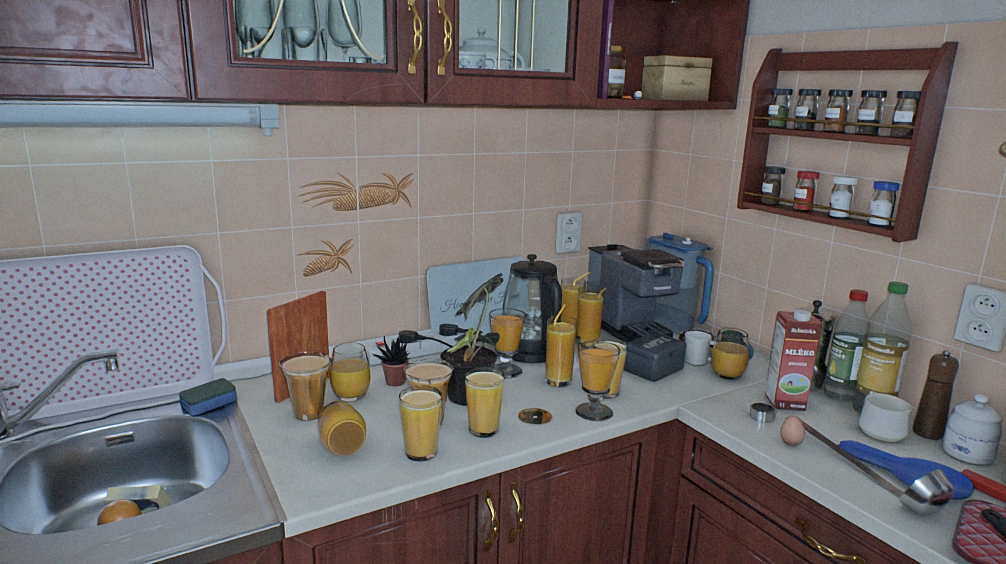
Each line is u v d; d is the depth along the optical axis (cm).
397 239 161.3
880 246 140.5
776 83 157.0
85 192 125.7
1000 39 117.4
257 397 138.1
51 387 120.9
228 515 101.1
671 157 189.7
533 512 130.9
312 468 113.4
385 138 153.1
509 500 125.8
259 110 130.3
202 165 134.8
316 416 129.8
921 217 132.6
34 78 92.7
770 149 161.0
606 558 146.4
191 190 135.0
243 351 149.1
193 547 93.4
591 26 137.4
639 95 157.0
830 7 144.3
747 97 164.9
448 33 118.4
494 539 122.8
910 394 138.8
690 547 145.9
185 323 139.5
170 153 131.3
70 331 129.1
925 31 127.9
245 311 147.0
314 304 140.6
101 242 129.2
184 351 140.4
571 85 138.7
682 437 151.2
